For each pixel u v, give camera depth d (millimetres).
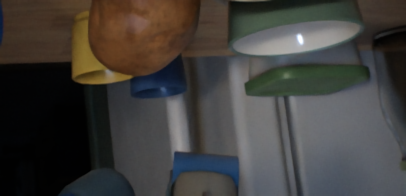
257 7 486
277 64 716
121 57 520
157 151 1111
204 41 748
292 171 844
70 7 599
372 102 878
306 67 711
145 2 486
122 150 1307
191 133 966
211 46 771
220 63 860
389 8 710
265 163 823
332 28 547
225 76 848
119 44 507
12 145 7398
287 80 714
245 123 826
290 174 842
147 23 493
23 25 630
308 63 717
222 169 211
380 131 874
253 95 769
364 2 681
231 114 838
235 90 833
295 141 844
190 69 957
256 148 823
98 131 1902
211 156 215
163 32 500
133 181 1249
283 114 854
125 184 276
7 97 5272
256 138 825
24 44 685
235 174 210
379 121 876
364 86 879
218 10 653
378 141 870
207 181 203
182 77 705
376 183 859
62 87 5168
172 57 532
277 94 780
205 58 905
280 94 782
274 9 480
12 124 6300
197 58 931
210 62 890
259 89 741
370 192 854
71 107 5887
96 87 1897
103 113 1839
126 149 1281
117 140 1337
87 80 641
